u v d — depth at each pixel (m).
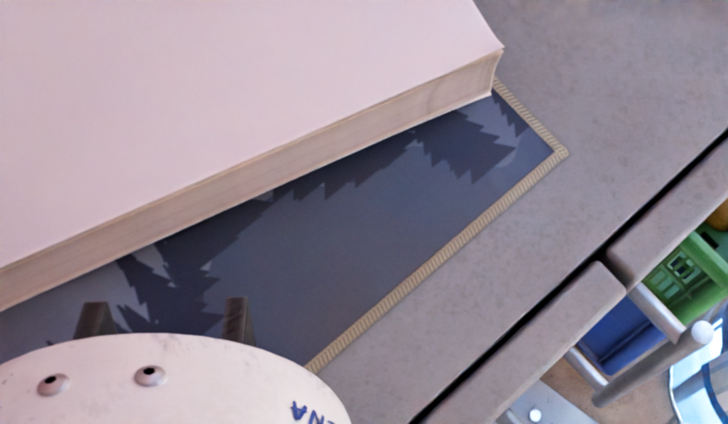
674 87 0.337
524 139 0.319
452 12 0.294
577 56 0.332
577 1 0.338
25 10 0.268
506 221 0.312
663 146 0.331
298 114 0.275
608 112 0.330
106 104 0.265
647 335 1.063
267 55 0.278
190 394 0.137
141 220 0.269
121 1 0.274
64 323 0.276
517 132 0.320
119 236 0.271
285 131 0.272
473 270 0.306
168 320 0.282
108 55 0.269
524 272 0.309
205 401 0.136
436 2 0.294
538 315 0.310
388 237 0.302
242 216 0.294
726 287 0.860
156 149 0.264
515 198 0.314
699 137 0.335
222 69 0.274
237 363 0.146
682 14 0.345
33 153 0.258
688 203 0.330
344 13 0.286
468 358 0.299
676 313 0.971
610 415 1.255
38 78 0.263
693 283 0.912
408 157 0.310
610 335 1.160
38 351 0.145
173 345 0.145
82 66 0.267
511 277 0.308
